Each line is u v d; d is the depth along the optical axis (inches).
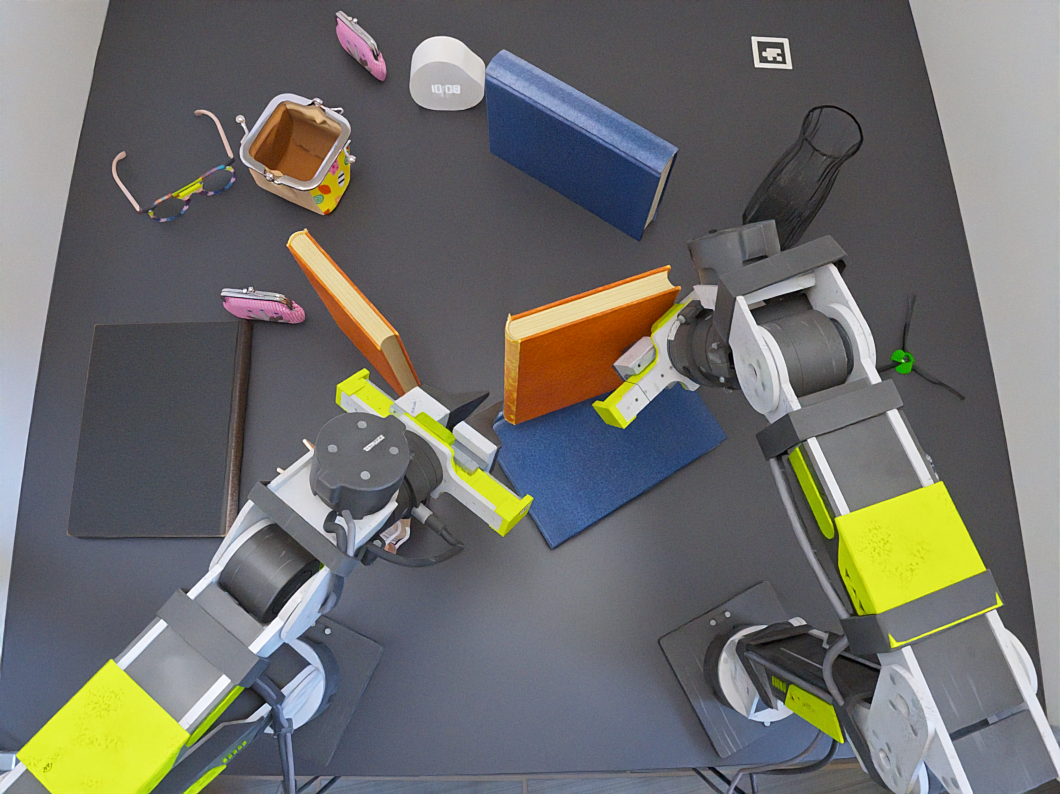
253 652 17.94
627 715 31.38
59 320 35.95
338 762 30.84
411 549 33.17
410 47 40.14
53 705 31.29
